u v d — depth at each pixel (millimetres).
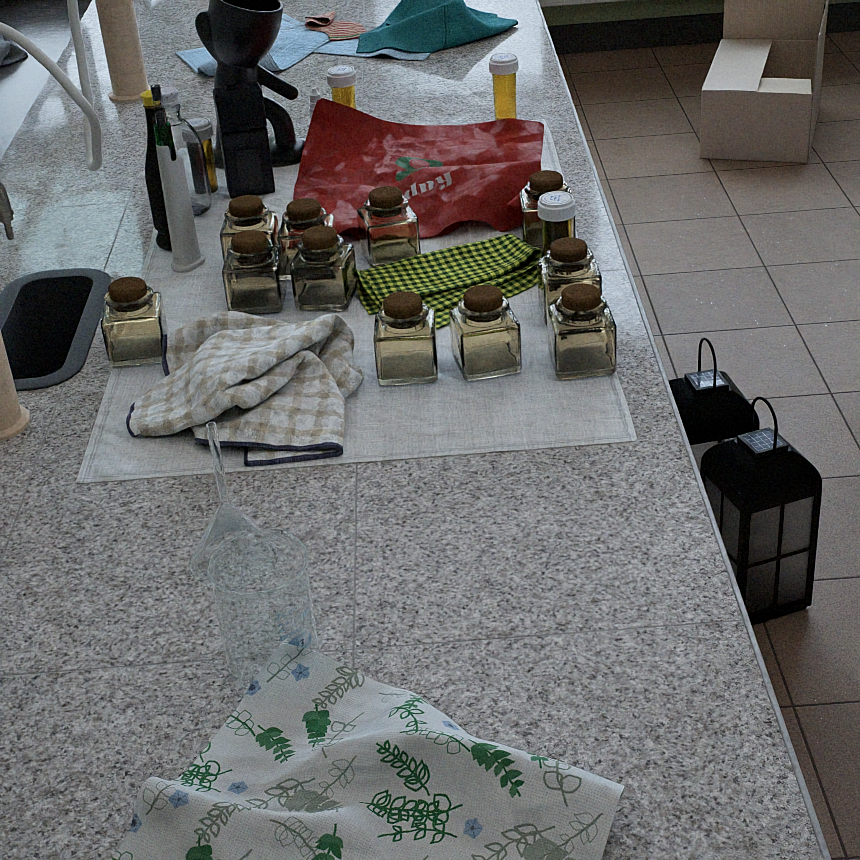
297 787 974
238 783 985
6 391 1376
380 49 2282
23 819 972
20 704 1069
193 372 1388
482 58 2243
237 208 1612
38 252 1745
